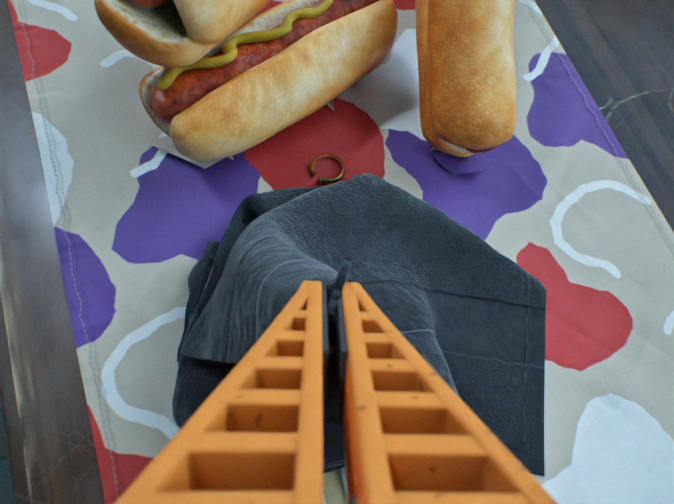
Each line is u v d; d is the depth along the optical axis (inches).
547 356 10.28
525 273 10.53
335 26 10.04
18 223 9.98
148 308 9.66
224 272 7.83
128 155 10.74
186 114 9.04
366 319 3.40
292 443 2.11
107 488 8.55
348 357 2.92
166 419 9.02
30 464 8.57
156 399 9.12
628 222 11.64
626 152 12.38
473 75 9.54
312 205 9.52
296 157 11.20
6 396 8.89
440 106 9.96
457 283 10.39
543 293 10.51
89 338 9.35
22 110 10.85
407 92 12.17
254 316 5.69
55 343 9.28
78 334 9.35
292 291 4.91
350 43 10.24
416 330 8.75
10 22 11.58
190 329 8.69
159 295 9.78
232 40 9.75
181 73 9.49
